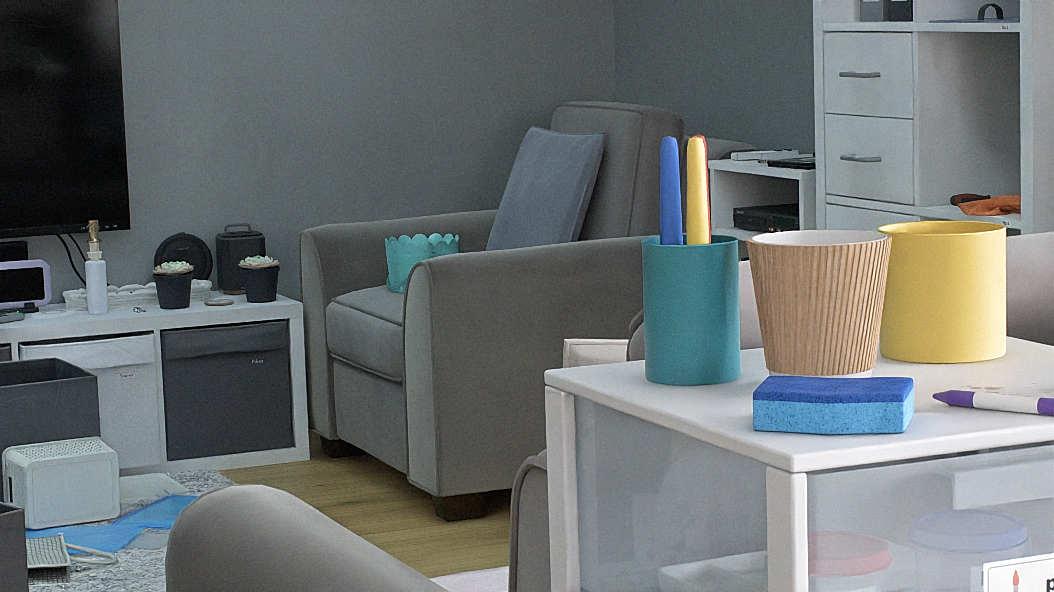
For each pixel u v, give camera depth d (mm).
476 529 5062
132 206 6043
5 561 3887
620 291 5199
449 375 5063
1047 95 4046
